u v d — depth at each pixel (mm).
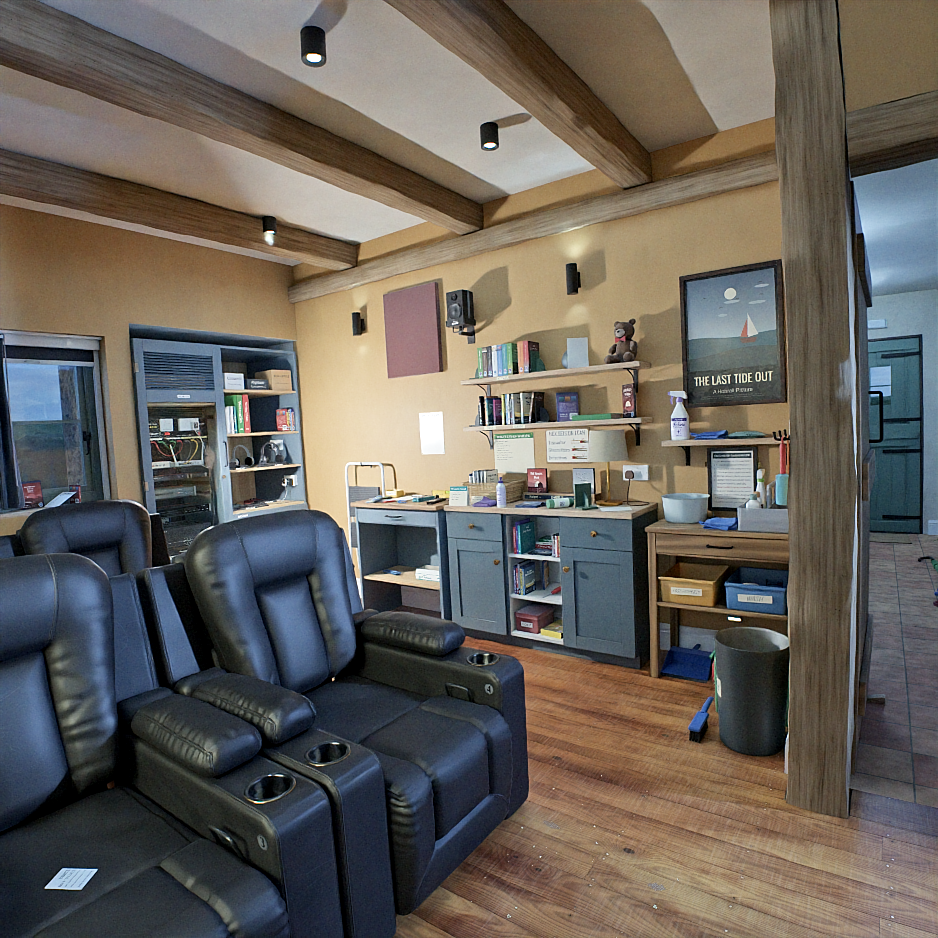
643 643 3118
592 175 3334
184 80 2139
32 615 1380
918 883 1505
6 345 3345
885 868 1574
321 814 1257
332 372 4738
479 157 3116
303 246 4052
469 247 3789
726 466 3050
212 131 2340
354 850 1335
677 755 2249
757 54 2264
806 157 1705
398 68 2283
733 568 3083
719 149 2928
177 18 1895
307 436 4988
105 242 3692
